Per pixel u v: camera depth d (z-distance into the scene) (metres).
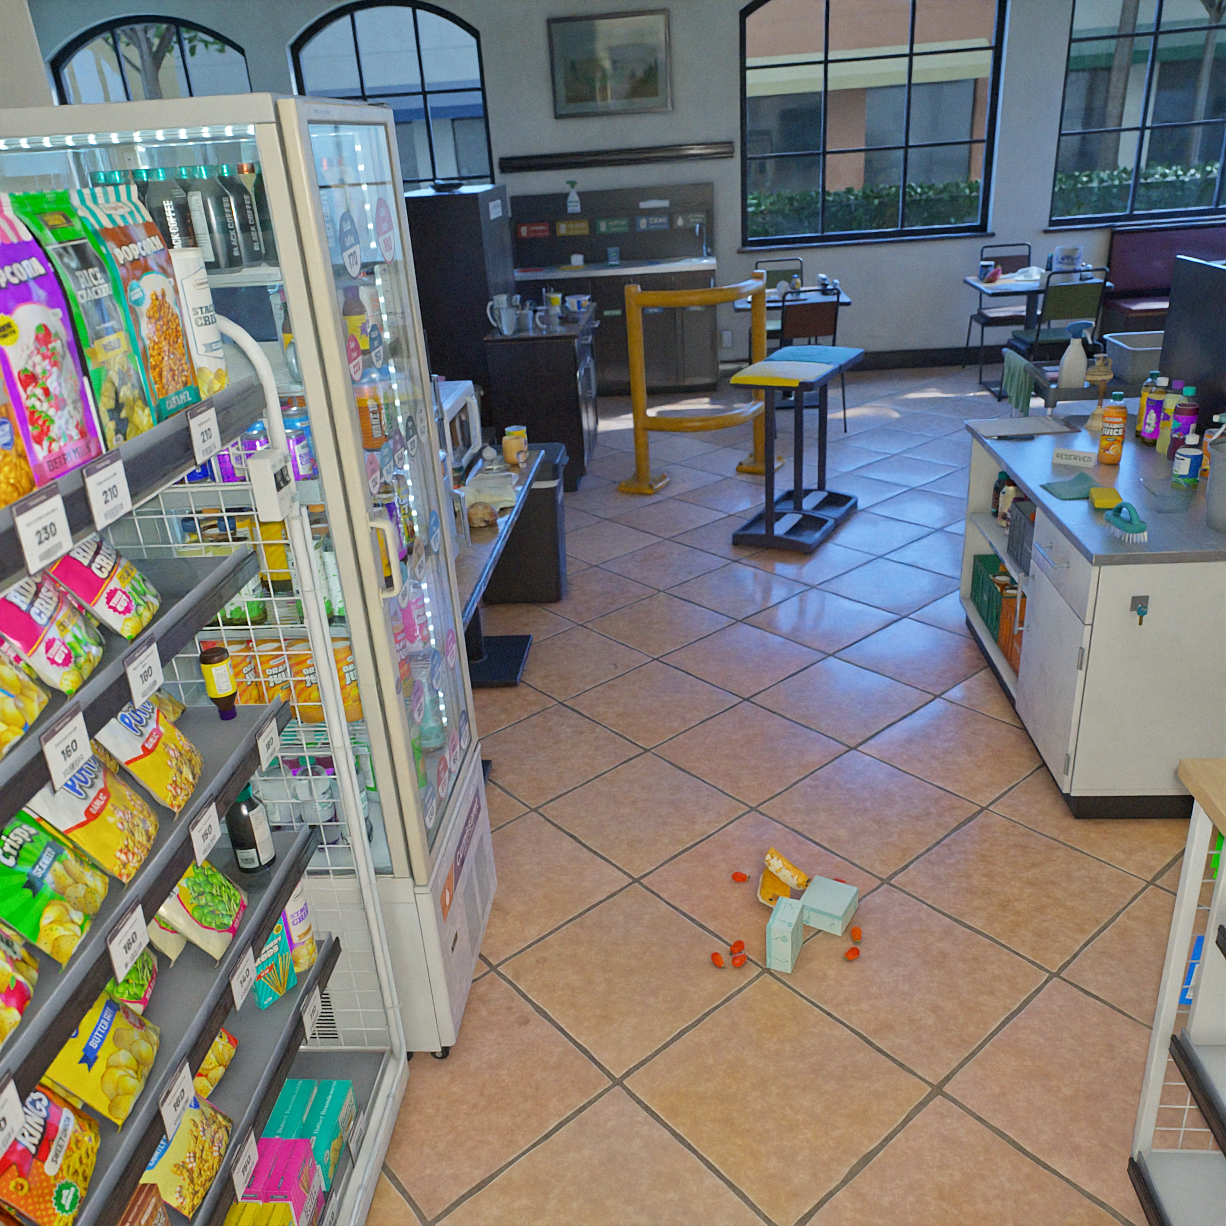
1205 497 2.819
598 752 3.329
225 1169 1.568
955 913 2.558
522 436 3.847
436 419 3.127
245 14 7.485
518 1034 2.298
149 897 1.351
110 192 1.294
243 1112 1.672
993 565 3.891
